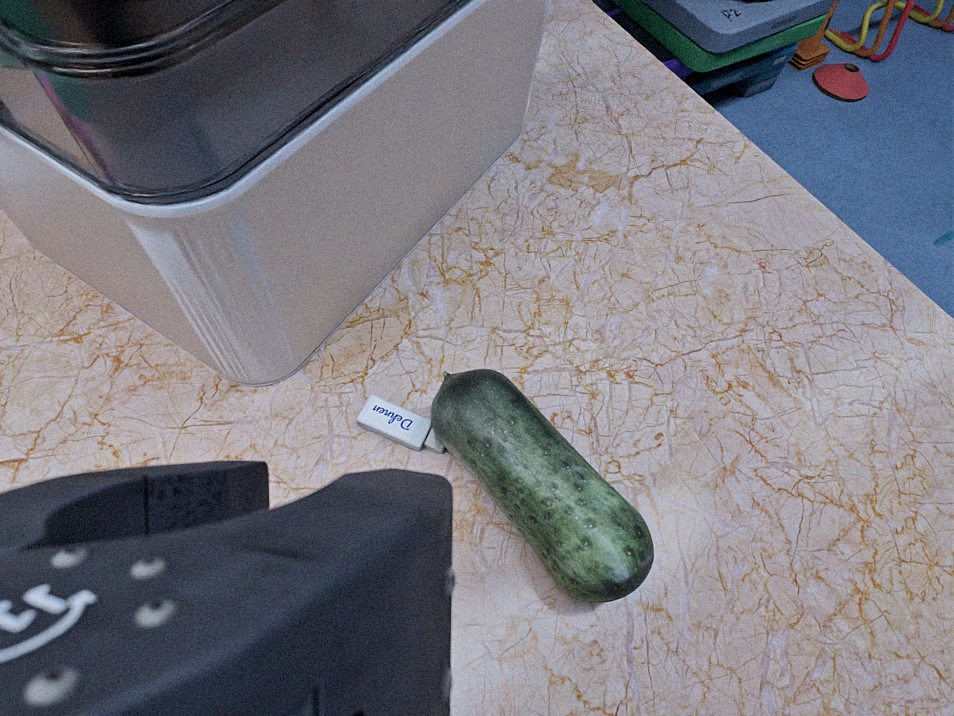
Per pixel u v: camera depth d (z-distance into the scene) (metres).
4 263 0.368
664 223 0.441
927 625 0.311
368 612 0.080
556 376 0.365
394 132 0.300
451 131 0.357
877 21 2.222
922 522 0.340
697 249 0.431
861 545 0.329
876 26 2.203
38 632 0.060
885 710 0.288
